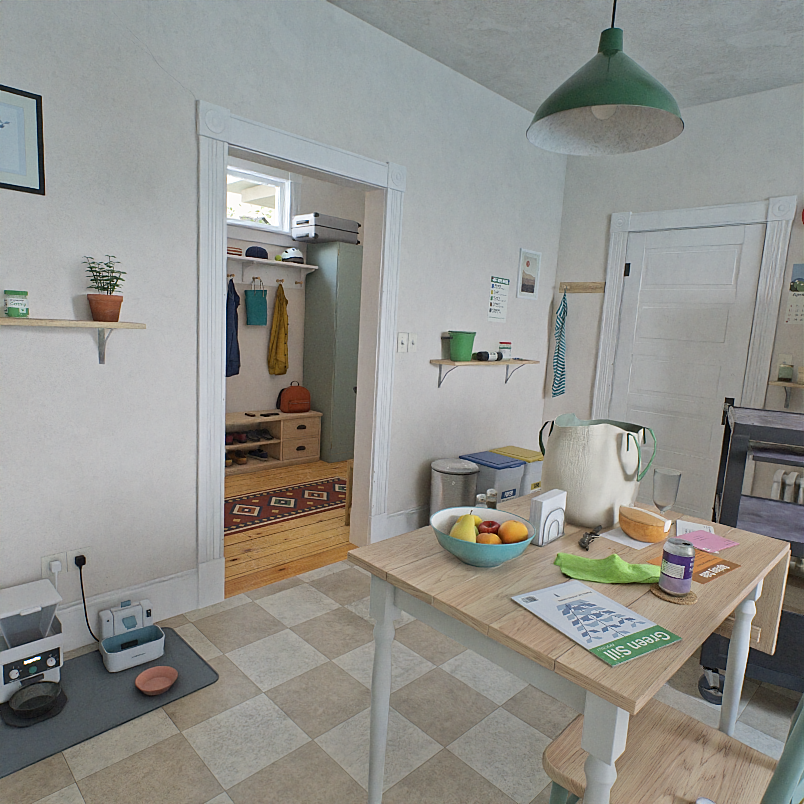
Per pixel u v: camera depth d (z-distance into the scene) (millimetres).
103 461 2183
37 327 1966
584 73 1208
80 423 2106
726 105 3386
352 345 5161
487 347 3798
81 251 2028
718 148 3431
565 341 4246
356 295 5110
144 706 1892
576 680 987
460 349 3365
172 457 2374
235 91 2338
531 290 4050
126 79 2050
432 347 3413
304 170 2683
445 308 3445
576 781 1121
